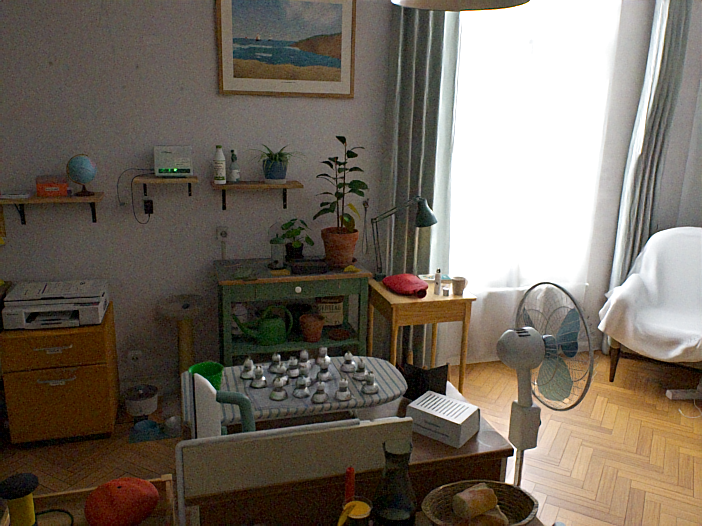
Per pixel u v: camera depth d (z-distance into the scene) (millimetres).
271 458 1330
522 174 3745
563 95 3696
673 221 4275
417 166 3449
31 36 2899
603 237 4139
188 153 3149
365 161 3526
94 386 2931
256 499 1354
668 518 2576
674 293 3897
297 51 3248
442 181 3551
